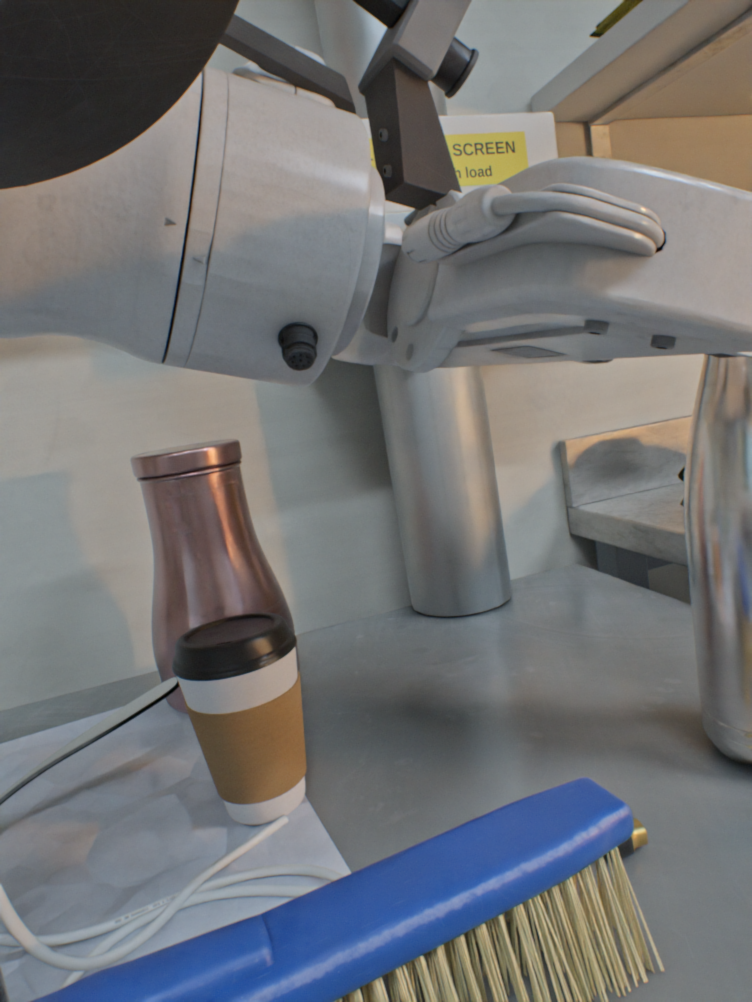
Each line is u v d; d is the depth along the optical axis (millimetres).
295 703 369
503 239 163
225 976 199
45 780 453
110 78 87
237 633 368
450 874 231
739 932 262
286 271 183
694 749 381
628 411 825
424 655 564
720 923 267
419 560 643
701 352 194
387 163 231
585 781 271
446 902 221
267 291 185
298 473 708
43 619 647
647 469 823
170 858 354
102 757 473
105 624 665
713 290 163
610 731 411
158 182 168
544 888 235
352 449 723
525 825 251
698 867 296
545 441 794
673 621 556
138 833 380
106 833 384
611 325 176
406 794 380
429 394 601
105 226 169
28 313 182
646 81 670
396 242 266
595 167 156
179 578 501
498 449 776
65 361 628
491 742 419
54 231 167
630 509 745
